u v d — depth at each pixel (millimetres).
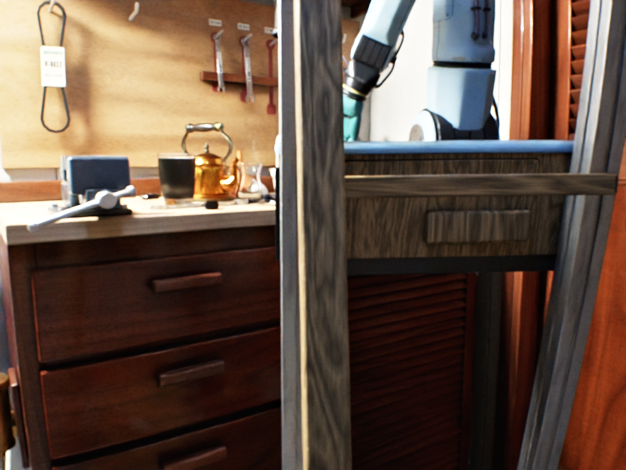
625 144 1178
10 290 825
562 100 1302
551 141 766
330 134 409
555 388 814
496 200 772
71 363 881
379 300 1218
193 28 1432
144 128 1391
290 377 769
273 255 1046
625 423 1225
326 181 407
